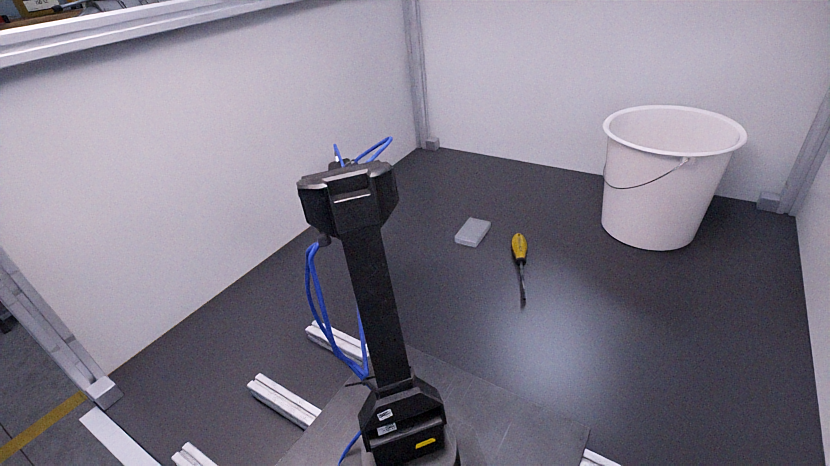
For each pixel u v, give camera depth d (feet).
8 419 5.869
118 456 2.296
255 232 3.473
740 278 2.964
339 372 2.608
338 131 4.008
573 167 4.421
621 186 3.157
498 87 4.399
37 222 2.249
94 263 2.526
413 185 4.465
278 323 2.993
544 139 4.429
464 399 2.254
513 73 4.237
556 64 3.974
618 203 3.253
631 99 3.789
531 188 4.207
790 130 3.304
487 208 3.978
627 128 3.475
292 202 3.734
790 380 2.310
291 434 2.303
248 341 2.879
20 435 5.648
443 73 4.653
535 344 2.653
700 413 2.204
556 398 2.342
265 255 3.620
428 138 5.151
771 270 3.002
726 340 2.556
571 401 2.320
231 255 3.329
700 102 3.523
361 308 1.460
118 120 2.453
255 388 2.447
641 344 2.585
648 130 3.503
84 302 2.531
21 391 6.244
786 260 3.071
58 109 2.210
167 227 2.846
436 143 5.104
